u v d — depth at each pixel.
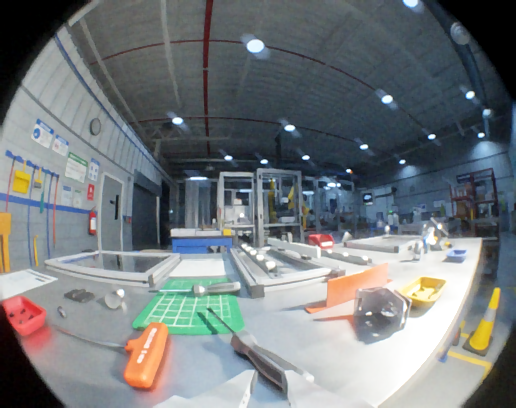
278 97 5.472
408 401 0.232
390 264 0.445
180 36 2.308
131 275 0.323
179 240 2.083
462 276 0.181
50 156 0.841
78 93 0.998
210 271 0.536
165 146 8.597
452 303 0.127
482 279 0.768
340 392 0.079
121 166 3.051
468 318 0.477
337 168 10.686
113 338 0.121
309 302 0.288
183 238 2.100
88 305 0.167
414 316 0.152
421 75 2.585
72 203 1.458
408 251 0.568
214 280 0.433
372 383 0.076
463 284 0.152
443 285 0.165
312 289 0.354
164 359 0.120
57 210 1.111
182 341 0.163
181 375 0.103
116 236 2.832
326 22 2.058
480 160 2.845
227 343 0.172
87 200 1.862
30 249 0.515
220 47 3.033
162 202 6.367
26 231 0.489
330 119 6.764
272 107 6.168
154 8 1.134
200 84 4.418
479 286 0.711
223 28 2.383
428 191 6.541
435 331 0.099
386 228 1.041
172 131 6.662
